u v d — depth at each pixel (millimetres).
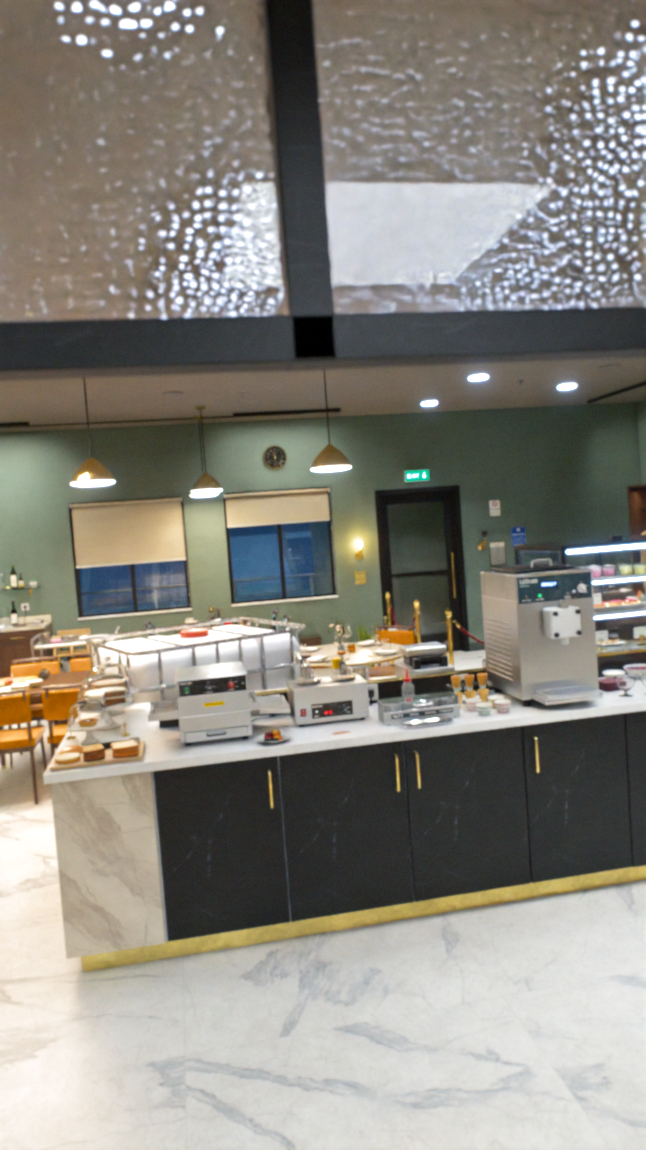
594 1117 2397
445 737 3606
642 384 9276
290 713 3898
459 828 3635
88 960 3416
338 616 10436
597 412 10984
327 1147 2356
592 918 3557
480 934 3490
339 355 776
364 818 3552
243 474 10139
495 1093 2526
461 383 8453
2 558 9653
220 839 3438
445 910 3702
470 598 10756
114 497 9863
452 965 3264
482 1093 2530
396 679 4146
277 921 3498
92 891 3349
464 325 798
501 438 10746
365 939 3518
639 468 11131
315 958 3392
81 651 9528
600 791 3756
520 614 3775
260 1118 2492
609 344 827
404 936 3519
